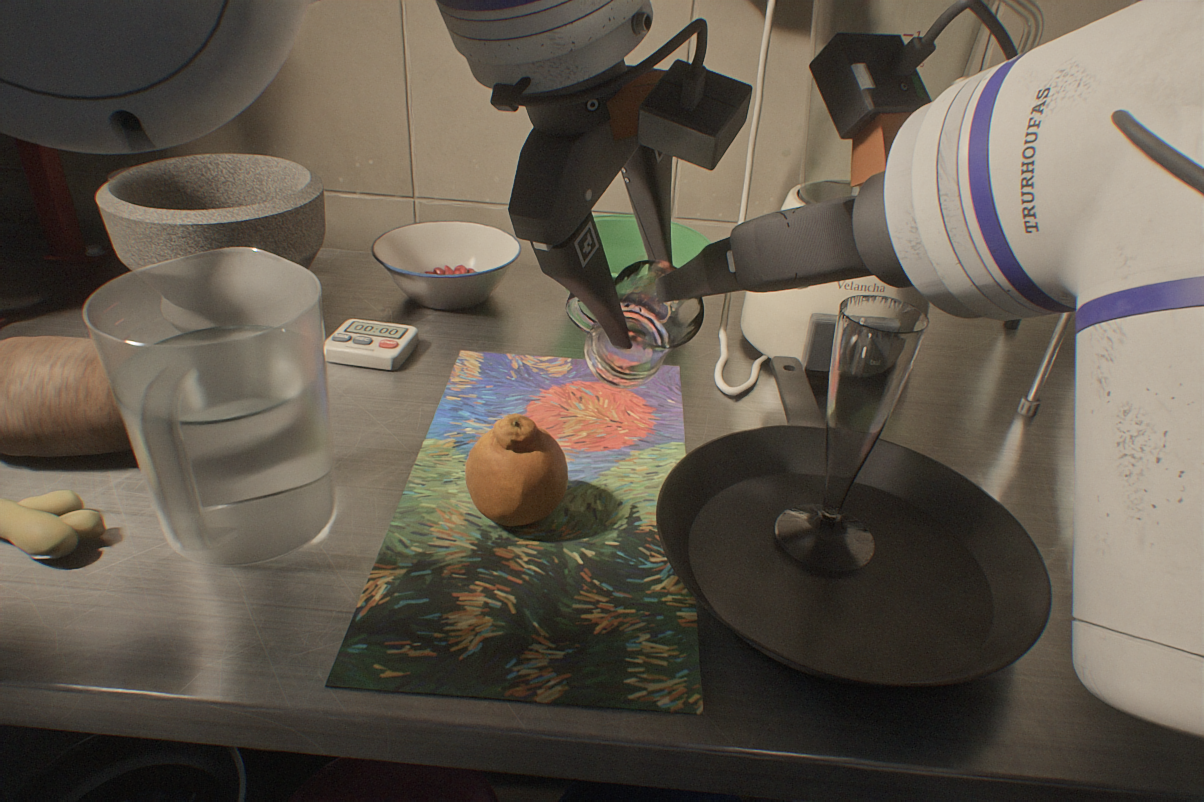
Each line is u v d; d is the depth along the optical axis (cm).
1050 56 28.1
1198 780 43.5
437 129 91.9
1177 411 22.9
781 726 44.9
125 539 54.2
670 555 50.8
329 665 46.6
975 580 54.5
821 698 46.6
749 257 38.0
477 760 45.4
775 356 73.7
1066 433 72.1
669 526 54.4
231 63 18.5
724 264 40.3
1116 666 24.0
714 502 59.7
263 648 47.3
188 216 68.5
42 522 51.3
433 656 47.4
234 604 50.0
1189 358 22.7
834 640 49.3
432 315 84.5
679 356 80.0
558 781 110.1
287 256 74.3
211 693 44.6
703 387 75.3
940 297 33.8
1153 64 24.3
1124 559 24.0
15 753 109.1
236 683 45.2
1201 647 21.9
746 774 44.5
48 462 60.6
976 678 43.9
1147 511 23.4
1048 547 58.9
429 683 45.8
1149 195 24.1
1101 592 24.8
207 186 82.5
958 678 44.0
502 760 45.3
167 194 80.1
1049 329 90.2
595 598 52.0
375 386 72.2
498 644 48.4
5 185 98.8
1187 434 22.6
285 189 82.2
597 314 51.1
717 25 84.5
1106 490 24.8
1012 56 36.2
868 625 50.5
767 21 78.8
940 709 46.4
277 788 107.0
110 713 45.4
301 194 74.5
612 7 35.9
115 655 46.3
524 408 70.3
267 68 19.1
